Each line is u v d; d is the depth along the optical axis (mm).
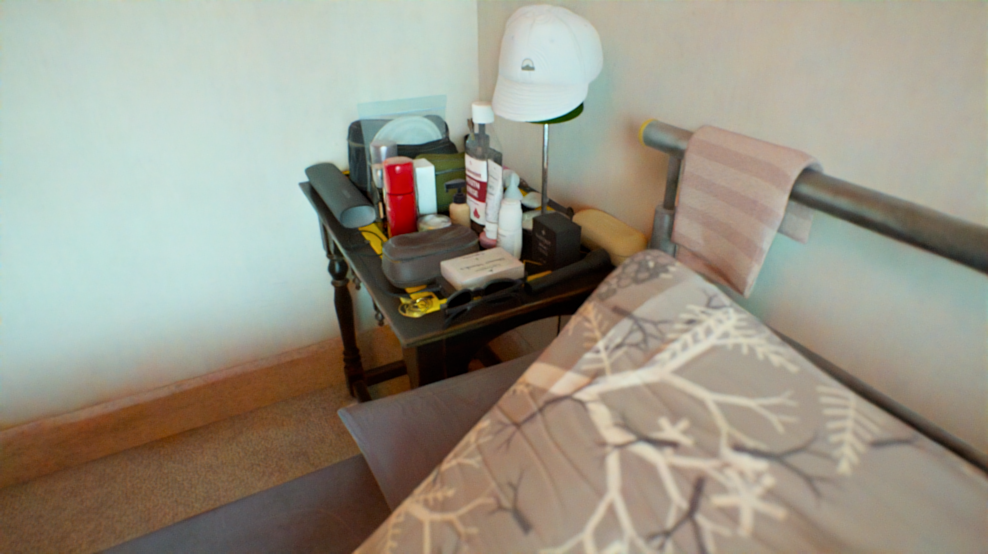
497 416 497
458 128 1531
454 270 880
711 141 700
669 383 410
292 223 1420
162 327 1372
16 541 1208
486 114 998
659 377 418
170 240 1300
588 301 530
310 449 1438
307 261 1481
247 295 1441
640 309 477
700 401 388
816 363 659
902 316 677
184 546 609
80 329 1287
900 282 670
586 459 390
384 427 676
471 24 1429
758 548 304
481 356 1687
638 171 1030
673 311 465
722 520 322
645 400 407
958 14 561
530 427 451
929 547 286
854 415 366
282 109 1299
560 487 382
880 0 619
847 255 719
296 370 1579
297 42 1257
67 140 1132
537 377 499
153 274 1313
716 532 318
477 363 1747
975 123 570
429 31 1386
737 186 669
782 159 626
